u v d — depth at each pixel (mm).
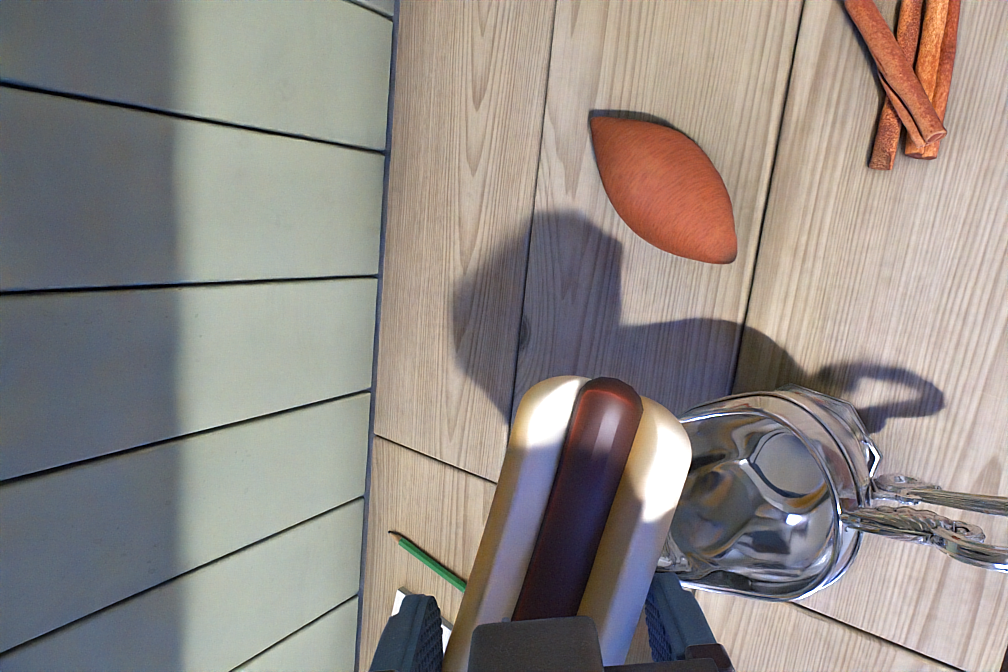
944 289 294
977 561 201
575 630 150
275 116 398
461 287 459
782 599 268
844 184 313
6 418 309
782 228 331
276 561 473
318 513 500
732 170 342
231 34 364
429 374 487
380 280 520
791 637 353
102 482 354
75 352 329
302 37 403
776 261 335
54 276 314
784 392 283
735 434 328
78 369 332
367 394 519
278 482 459
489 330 449
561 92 395
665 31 354
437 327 477
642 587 208
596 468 202
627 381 392
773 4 322
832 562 252
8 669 333
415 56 459
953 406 298
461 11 431
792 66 322
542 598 213
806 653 349
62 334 322
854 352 319
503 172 427
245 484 435
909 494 260
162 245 355
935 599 311
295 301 440
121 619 380
